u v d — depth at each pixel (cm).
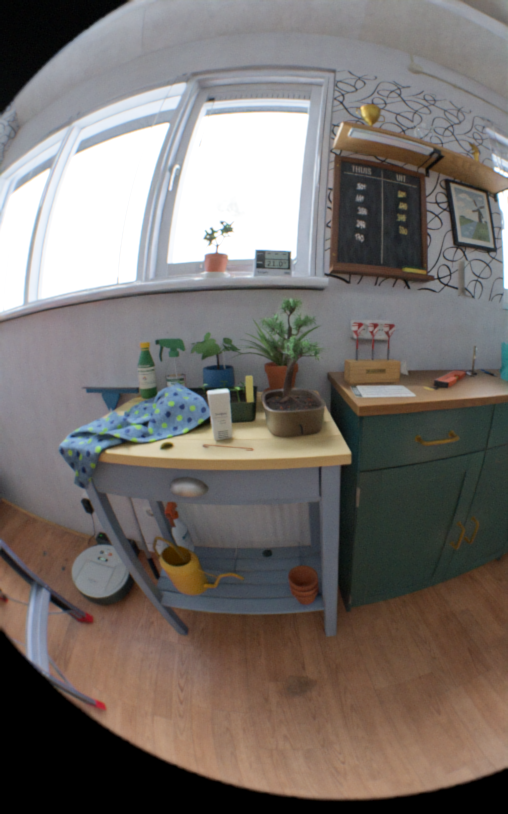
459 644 50.7
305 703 31.0
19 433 54.9
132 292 60.8
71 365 62.6
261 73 58.5
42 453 61.1
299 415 48.2
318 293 81.4
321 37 54.0
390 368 72.4
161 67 39.4
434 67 69.6
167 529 65.2
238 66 52.7
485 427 63.2
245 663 43.2
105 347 66.3
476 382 75.1
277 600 55.9
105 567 55.3
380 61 64.7
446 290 93.9
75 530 69.7
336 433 52.4
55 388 61.2
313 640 57.4
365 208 79.9
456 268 93.2
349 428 63.7
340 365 87.6
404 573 70.1
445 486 64.8
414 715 24.7
